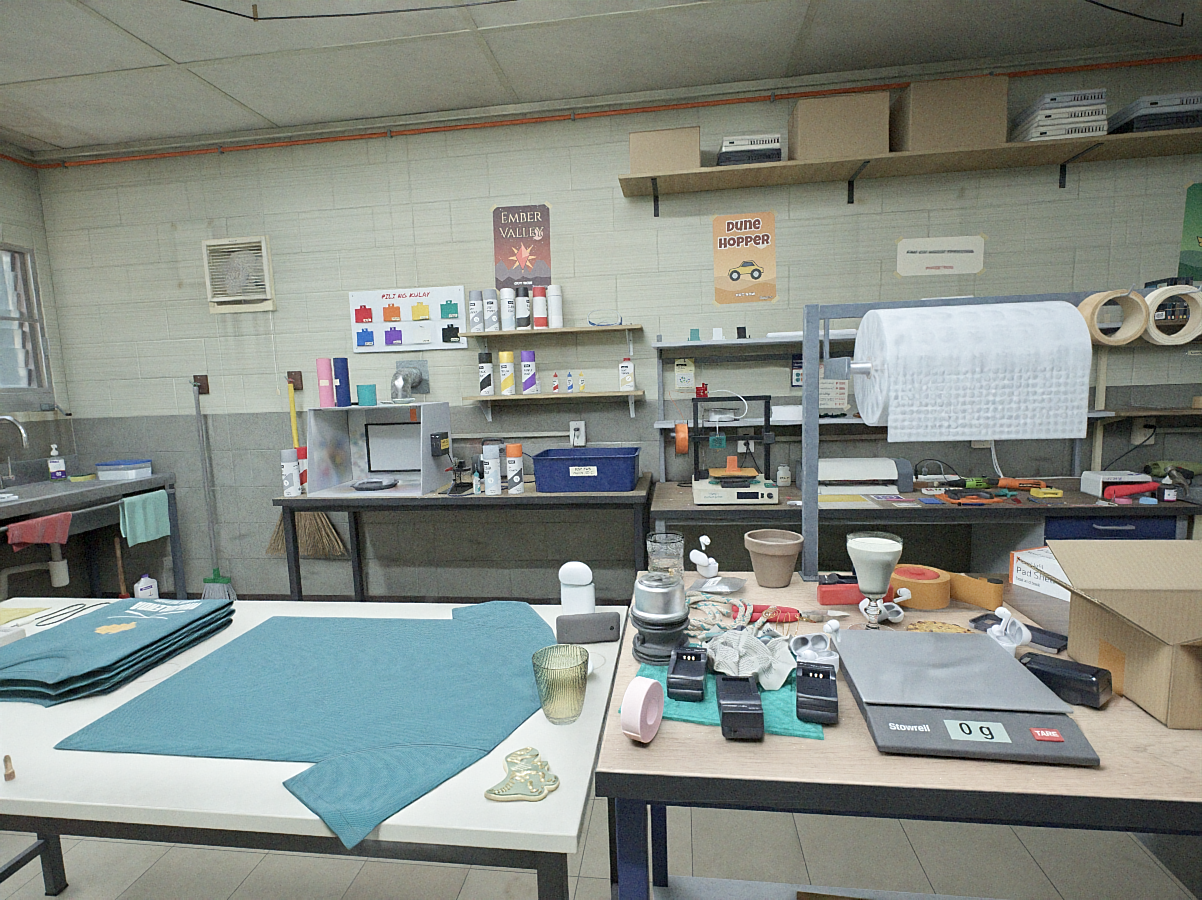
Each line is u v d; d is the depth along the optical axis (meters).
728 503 2.373
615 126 2.815
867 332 1.083
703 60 2.508
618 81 2.659
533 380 2.877
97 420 3.354
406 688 1.016
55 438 3.287
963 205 2.666
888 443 2.828
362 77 2.546
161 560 3.409
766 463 2.503
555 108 2.814
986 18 2.278
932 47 2.471
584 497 2.425
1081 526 2.178
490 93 2.726
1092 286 2.639
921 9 2.207
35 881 1.661
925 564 2.873
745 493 2.360
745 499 2.363
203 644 1.236
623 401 2.966
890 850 1.662
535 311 2.857
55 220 3.240
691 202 2.811
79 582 3.402
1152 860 1.597
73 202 3.214
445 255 2.991
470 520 3.142
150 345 3.257
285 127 2.986
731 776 0.649
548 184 2.885
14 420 2.882
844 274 2.763
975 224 2.669
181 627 1.193
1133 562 0.894
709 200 2.800
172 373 3.260
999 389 0.963
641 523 2.441
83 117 2.817
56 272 3.277
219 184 3.098
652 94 2.748
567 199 2.882
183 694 1.023
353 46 2.303
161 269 3.195
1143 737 0.690
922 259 2.713
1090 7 2.232
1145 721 0.721
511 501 2.467
